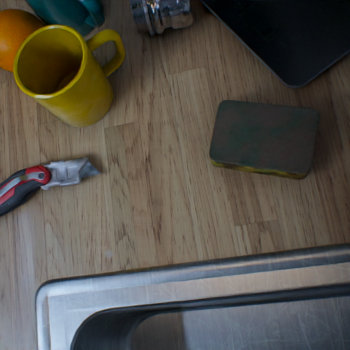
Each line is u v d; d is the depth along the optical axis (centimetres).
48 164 49.3
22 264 48.8
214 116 46.2
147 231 45.4
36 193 50.4
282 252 40.8
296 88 44.3
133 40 51.3
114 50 51.8
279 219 41.8
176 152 46.5
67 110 45.1
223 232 43.1
